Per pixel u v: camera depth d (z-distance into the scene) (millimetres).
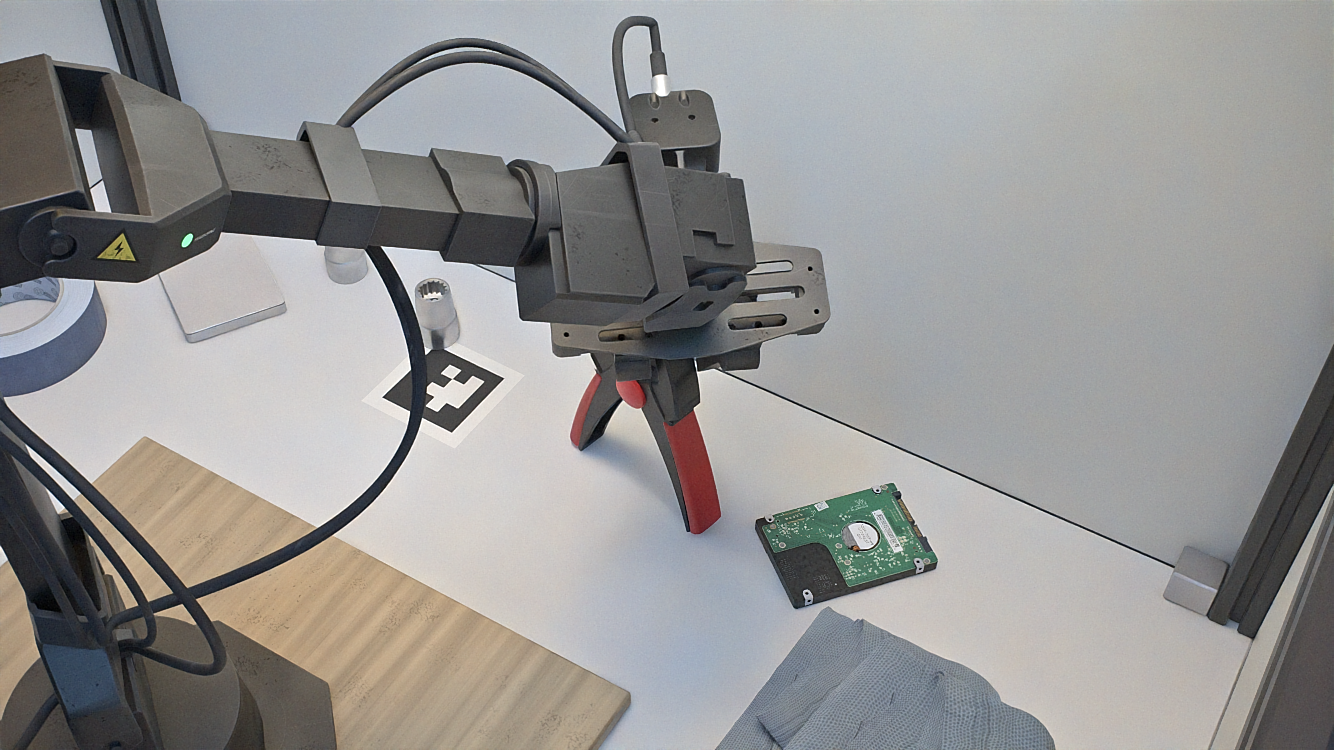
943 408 1011
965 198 891
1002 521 1016
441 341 1111
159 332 1126
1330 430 829
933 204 906
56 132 548
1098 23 775
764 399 1088
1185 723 912
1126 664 940
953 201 897
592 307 670
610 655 940
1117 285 873
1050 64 805
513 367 1106
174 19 1184
